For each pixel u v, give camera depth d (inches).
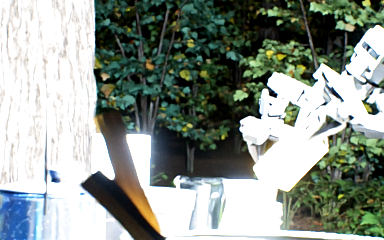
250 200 78.92
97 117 31.80
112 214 30.78
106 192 30.82
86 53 164.99
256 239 35.97
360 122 98.76
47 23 160.64
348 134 453.46
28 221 47.80
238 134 900.74
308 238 36.01
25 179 159.85
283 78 94.52
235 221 79.19
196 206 82.09
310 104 76.69
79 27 164.20
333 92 75.35
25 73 160.29
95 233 49.42
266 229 79.10
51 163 161.56
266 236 36.11
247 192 78.60
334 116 74.36
